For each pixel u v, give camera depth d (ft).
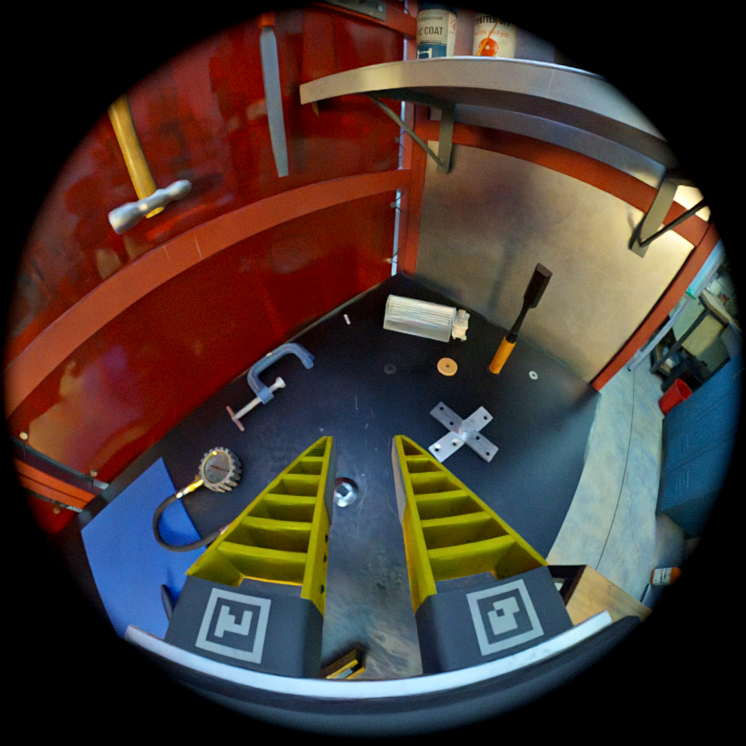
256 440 1.300
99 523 0.824
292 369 1.610
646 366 5.198
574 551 2.724
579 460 1.171
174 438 1.266
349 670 0.541
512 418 1.379
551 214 1.213
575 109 0.456
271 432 1.335
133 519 0.901
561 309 1.554
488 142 1.138
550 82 0.275
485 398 1.471
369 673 0.588
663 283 0.864
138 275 0.791
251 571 0.220
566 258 1.315
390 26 0.662
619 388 4.732
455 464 1.225
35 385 0.519
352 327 1.847
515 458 1.223
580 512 3.126
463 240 1.831
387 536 1.011
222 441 1.282
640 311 1.073
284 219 1.232
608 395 4.619
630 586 2.020
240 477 1.141
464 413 1.411
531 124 0.905
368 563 0.930
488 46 0.506
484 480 1.161
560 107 0.507
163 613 0.624
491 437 1.311
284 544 0.256
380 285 2.185
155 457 1.173
